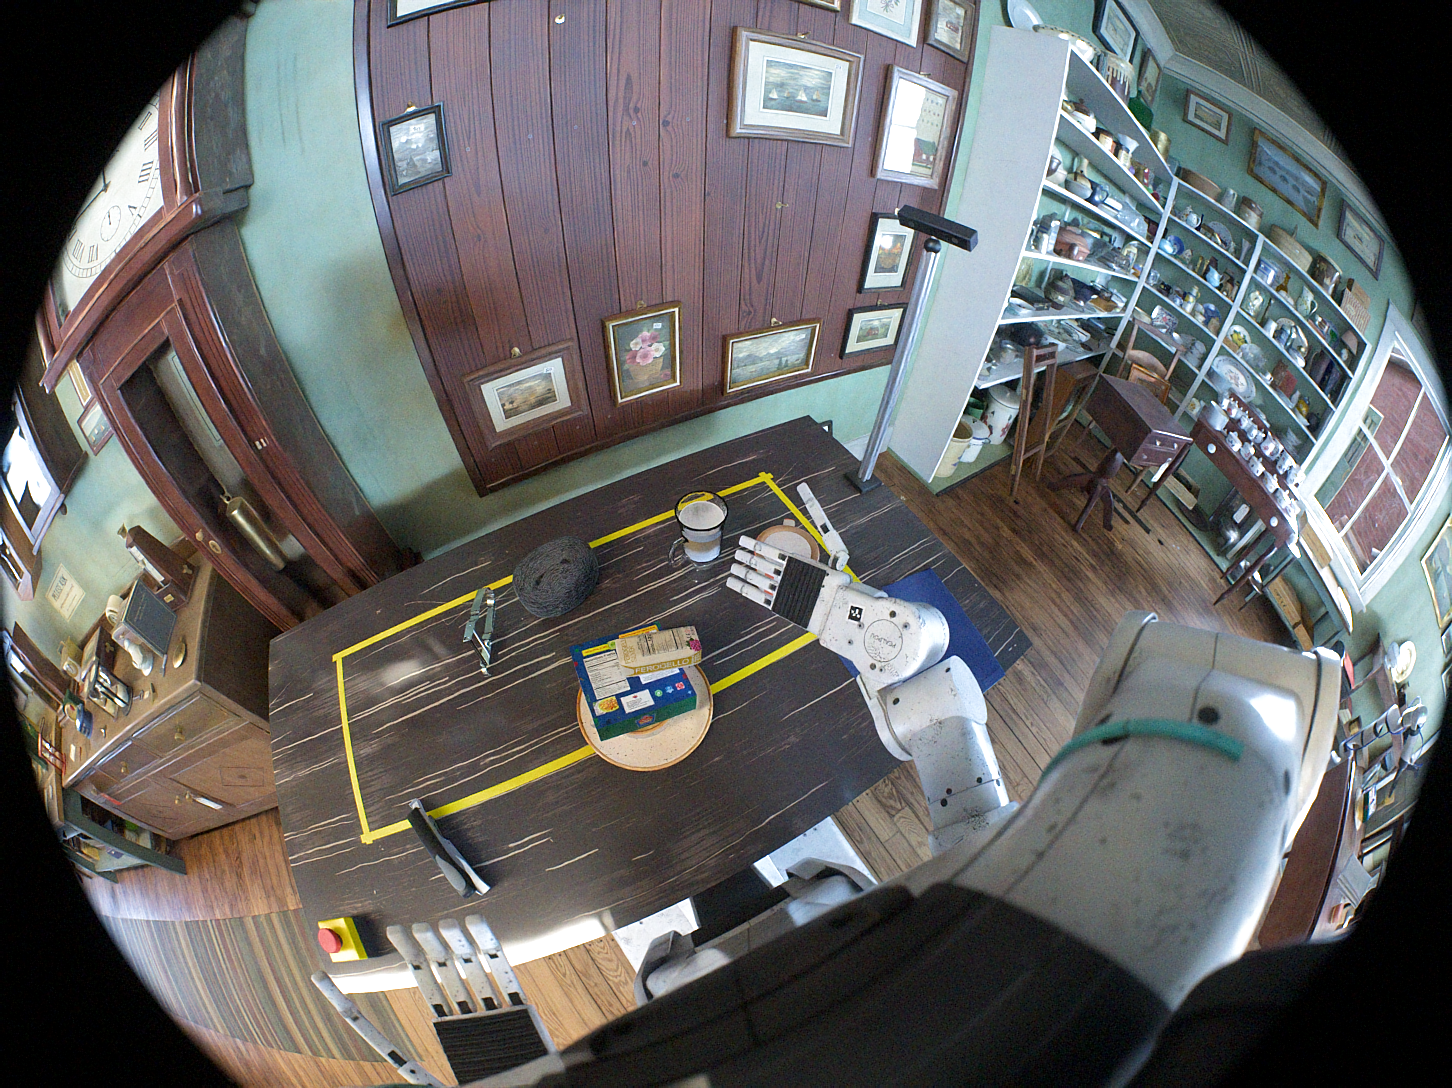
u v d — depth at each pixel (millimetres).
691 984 97
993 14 501
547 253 759
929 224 496
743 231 941
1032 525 1858
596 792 545
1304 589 1279
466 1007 156
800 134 762
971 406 2137
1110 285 2104
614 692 528
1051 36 429
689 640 553
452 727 577
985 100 799
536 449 1109
